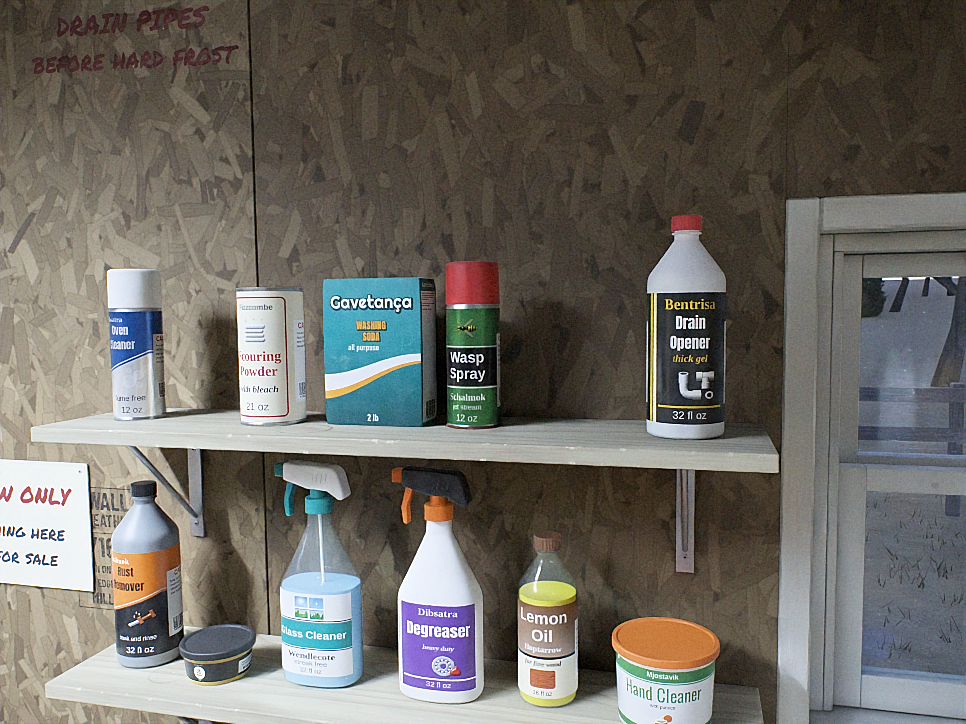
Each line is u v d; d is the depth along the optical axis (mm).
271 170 1077
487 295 907
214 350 1122
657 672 836
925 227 893
